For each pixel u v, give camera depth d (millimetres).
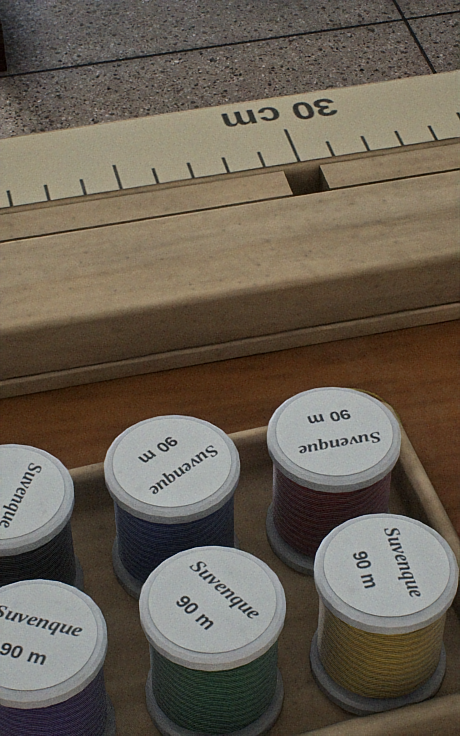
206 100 2048
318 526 377
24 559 358
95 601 384
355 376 440
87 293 428
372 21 2167
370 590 343
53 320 421
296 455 369
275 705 359
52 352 427
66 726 337
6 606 340
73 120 2021
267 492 407
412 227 445
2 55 2076
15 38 2145
